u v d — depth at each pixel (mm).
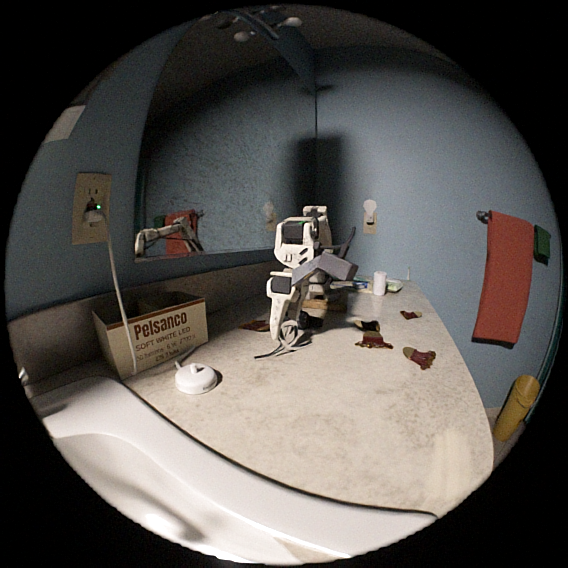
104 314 269
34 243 155
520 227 608
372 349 350
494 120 540
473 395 191
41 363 155
